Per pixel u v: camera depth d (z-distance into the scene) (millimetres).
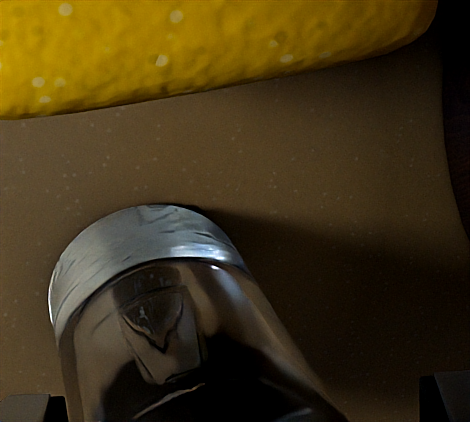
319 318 214
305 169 200
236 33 141
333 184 202
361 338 217
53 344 210
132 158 196
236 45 142
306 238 206
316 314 214
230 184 200
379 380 222
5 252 201
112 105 149
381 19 143
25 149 193
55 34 139
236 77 146
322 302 213
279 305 212
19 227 199
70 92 143
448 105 195
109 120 193
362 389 222
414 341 219
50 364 212
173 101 192
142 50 141
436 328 218
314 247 207
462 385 149
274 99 194
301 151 199
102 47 140
